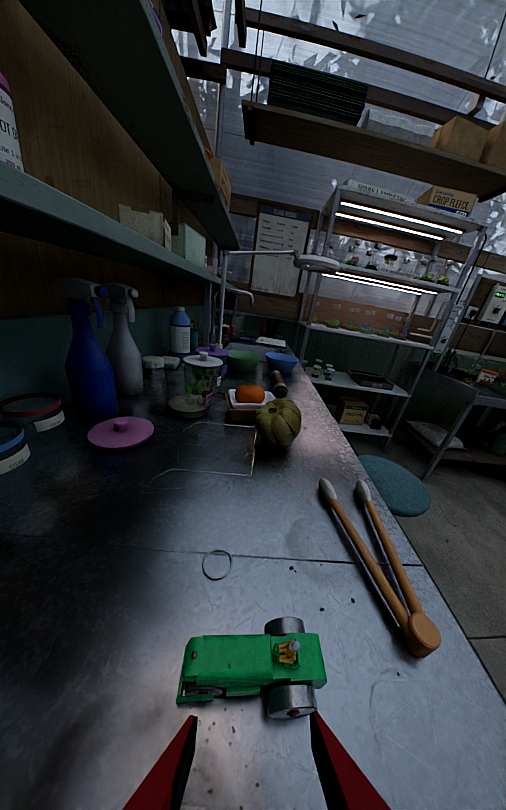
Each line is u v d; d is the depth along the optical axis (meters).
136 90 0.411
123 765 0.121
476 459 1.854
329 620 0.204
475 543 1.338
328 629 0.198
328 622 0.203
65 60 0.393
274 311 2.006
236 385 0.723
